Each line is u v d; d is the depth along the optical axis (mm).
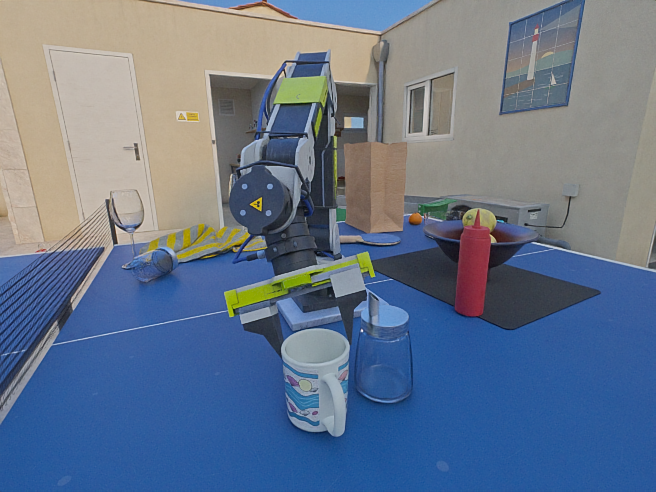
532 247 1146
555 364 522
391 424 411
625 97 2528
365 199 1368
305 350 448
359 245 1207
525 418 419
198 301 766
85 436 405
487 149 3631
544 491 331
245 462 365
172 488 339
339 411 354
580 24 2728
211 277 915
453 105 3987
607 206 2700
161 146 4243
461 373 503
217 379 499
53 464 371
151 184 4277
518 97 3247
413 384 480
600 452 373
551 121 3010
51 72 3687
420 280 861
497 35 3391
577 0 2733
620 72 2540
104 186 4085
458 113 3933
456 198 3436
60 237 4029
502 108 3409
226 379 498
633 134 2508
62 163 3890
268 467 358
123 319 689
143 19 3913
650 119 2479
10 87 3594
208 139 4440
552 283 830
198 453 377
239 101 7646
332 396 357
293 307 690
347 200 1542
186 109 4268
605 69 2620
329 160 636
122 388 485
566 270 924
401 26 4672
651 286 812
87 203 4054
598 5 2623
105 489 341
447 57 3994
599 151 2708
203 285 860
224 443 389
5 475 361
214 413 434
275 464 362
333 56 4875
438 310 702
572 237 2958
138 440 397
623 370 508
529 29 3091
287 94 515
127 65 3932
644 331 615
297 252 411
